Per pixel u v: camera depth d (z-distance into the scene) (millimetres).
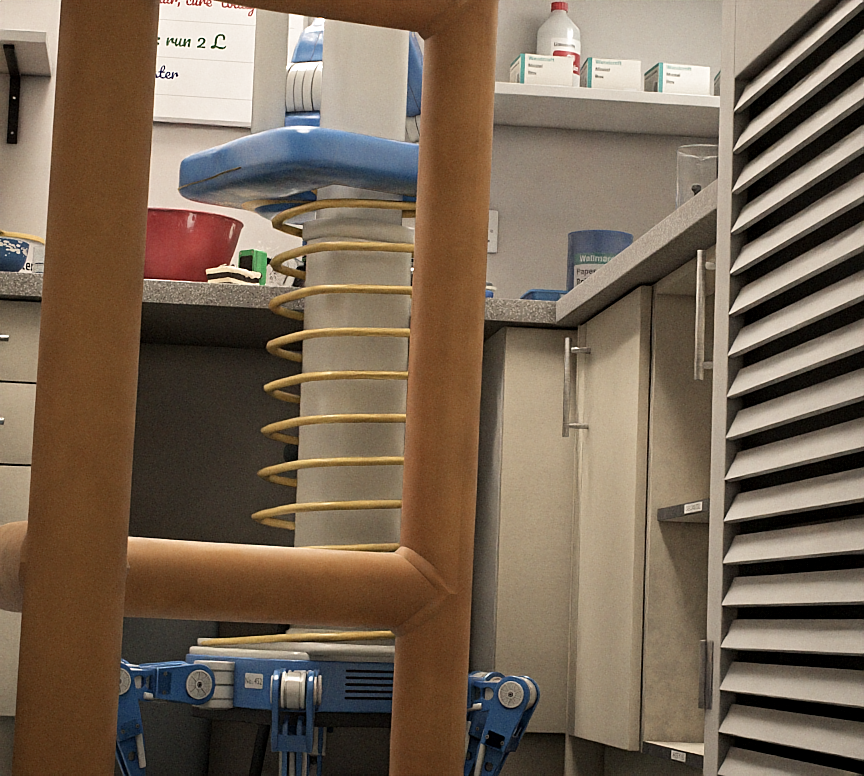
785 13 2258
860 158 2506
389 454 3602
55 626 1819
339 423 3558
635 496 3558
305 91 3759
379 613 2449
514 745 3558
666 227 3242
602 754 4023
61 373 1840
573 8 4784
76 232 1850
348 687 3503
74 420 1834
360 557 2455
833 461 2471
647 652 3517
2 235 4368
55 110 1881
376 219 3631
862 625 1959
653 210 4765
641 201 4764
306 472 3575
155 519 4582
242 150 3569
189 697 3520
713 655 2418
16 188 4610
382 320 3608
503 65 4755
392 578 2450
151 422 4599
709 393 3566
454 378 2490
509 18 4766
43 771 1809
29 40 4360
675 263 3397
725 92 2484
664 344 3565
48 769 1808
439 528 2473
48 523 1830
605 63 4555
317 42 3830
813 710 2443
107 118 1858
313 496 3556
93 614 1825
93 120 1857
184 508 4591
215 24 4678
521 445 4116
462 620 2478
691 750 3261
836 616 2456
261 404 4629
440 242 2505
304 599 2414
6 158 4613
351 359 3574
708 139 4793
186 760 4136
